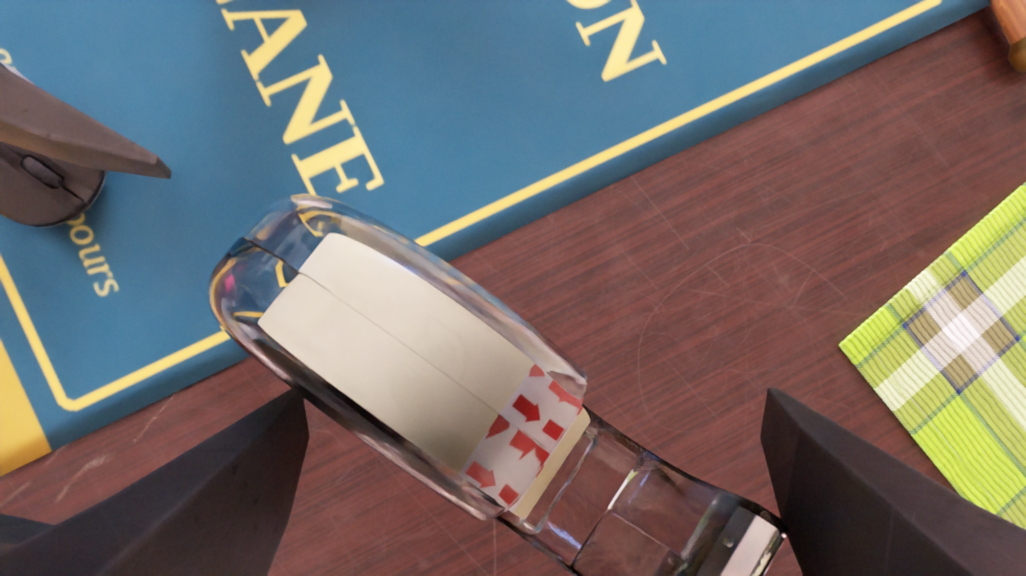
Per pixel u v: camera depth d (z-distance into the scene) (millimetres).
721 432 393
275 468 112
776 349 400
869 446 101
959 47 423
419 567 375
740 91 409
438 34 398
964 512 85
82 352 370
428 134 393
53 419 366
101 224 376
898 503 87
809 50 414
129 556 80
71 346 370
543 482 116
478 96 397
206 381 374
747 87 409
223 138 384
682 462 390
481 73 398
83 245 374
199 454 101
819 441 103
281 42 391
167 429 371
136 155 115
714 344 397
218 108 385
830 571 102
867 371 398
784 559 390
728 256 402
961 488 397
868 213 410
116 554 79
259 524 108
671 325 396
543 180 396
